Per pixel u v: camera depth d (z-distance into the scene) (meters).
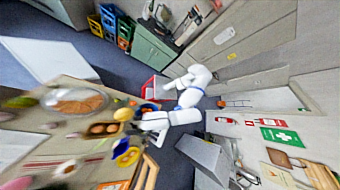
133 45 1.316
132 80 1.503
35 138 0.387
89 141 0.494
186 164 1.627
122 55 1.543
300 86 1.485
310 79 1.445
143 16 0.943
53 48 0.731
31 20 0.963
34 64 0.637
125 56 1.576
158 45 1.219
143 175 0.548
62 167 0.376
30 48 0.651
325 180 0.925
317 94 1.302
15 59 0.809
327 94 1.236
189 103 0.264
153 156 1.299
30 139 0.379
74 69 0.772
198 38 1.133
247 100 2.972
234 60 1.199
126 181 0.532
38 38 0.951
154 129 0.256
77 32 1.213
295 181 1.022
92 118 0.534
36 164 0.371
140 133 0.243
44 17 1.042
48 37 1.005
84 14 1.140
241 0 0.739
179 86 0.758
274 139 1.290
